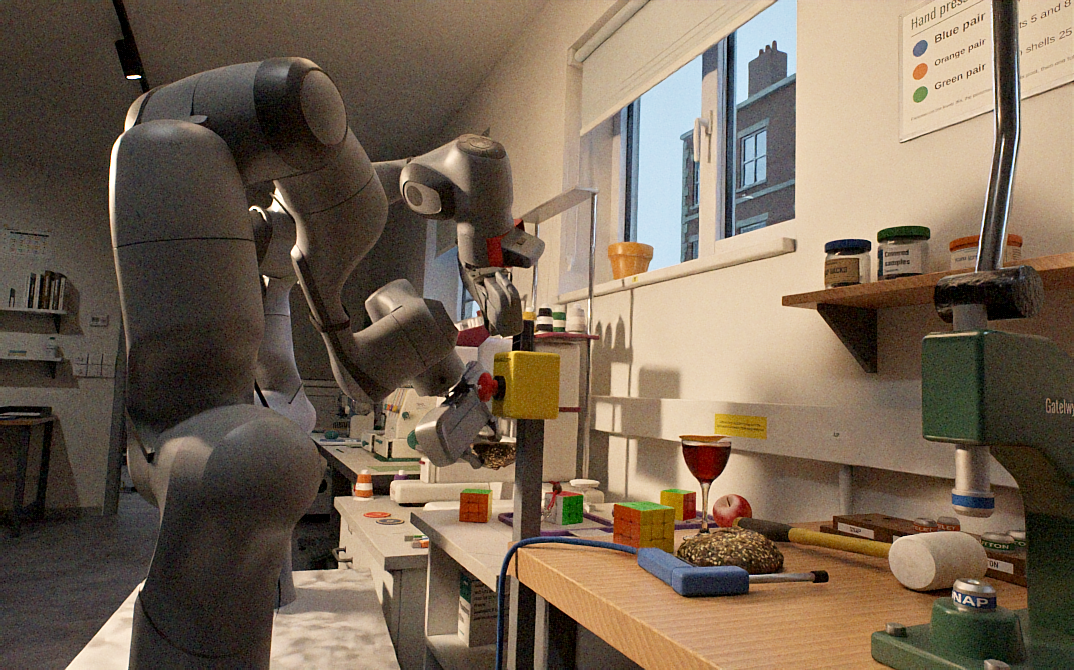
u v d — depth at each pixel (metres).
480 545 1.097
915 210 1.112
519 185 2.757
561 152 2.405
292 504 0.518
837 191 1.263
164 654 0.530
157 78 3.400
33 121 4.057
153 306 0.533
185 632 0.531
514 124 2.859
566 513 1.293
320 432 3.910
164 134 0.538
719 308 1.553
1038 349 0.504
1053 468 0.511
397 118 3.805
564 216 2.381
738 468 1.458
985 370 0.476
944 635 0.483
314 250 0.791
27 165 4.895
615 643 0.618
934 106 1.085
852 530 0.945
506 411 0.890
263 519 0.504
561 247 2.369
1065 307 0.901
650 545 0.823
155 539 4.297
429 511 1.379
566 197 1.919
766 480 1.380
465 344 1.783
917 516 1.072
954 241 0.924
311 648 1.019
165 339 0.537
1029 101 0.961
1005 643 0.464
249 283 0.577
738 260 1.468
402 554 1.412
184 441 0.518
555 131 2.465
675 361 1.696
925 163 1.101
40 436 4.767
